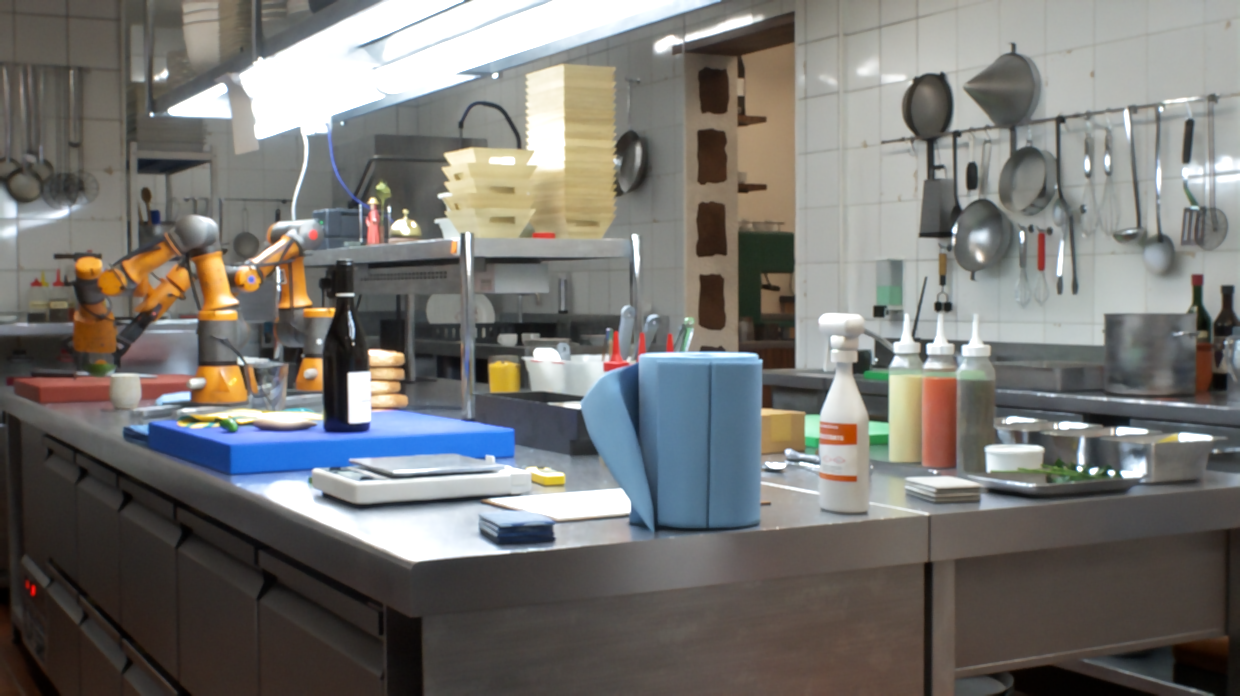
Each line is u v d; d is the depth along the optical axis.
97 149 6.377
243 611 2.375
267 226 9.042
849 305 5.678
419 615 1.707
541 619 1.781
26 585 4.520
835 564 1.966
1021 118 4.830
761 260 7.239
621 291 7.209
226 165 8.920
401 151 8.022
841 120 5.637
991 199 5.000
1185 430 3.583
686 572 1.864
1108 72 4.545
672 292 6.799
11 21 6.205
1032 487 2.164
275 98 4.551
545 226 3.790
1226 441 3.481
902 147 5.389
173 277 3.895
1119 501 2.193
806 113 5.834
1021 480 2.321
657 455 1.923
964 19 5.092
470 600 1.735
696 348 6.733
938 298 5.241
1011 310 4.931
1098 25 4.575
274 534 2.169
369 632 1.944
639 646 1.842
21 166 6.242
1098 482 2.210
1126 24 4.479
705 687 1.886
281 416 2.974
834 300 5.707
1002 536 2.093
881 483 2.365
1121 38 4.497
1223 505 2.292
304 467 2.578
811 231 5.824
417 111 9.440
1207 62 4.227
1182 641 2.363
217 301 3.690
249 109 3.948
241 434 2.689
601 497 2.183
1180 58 4.309
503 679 1.761
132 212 6.432
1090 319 4.632
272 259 3.940
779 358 7.001
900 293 5.389
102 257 6.401
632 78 7.071
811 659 1.958
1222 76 4.184
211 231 3.650
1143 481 2.325
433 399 4.316
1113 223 4.543
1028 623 2.216
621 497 2.181
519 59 3.827
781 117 9.365
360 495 2.110
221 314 3.569
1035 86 4.783
